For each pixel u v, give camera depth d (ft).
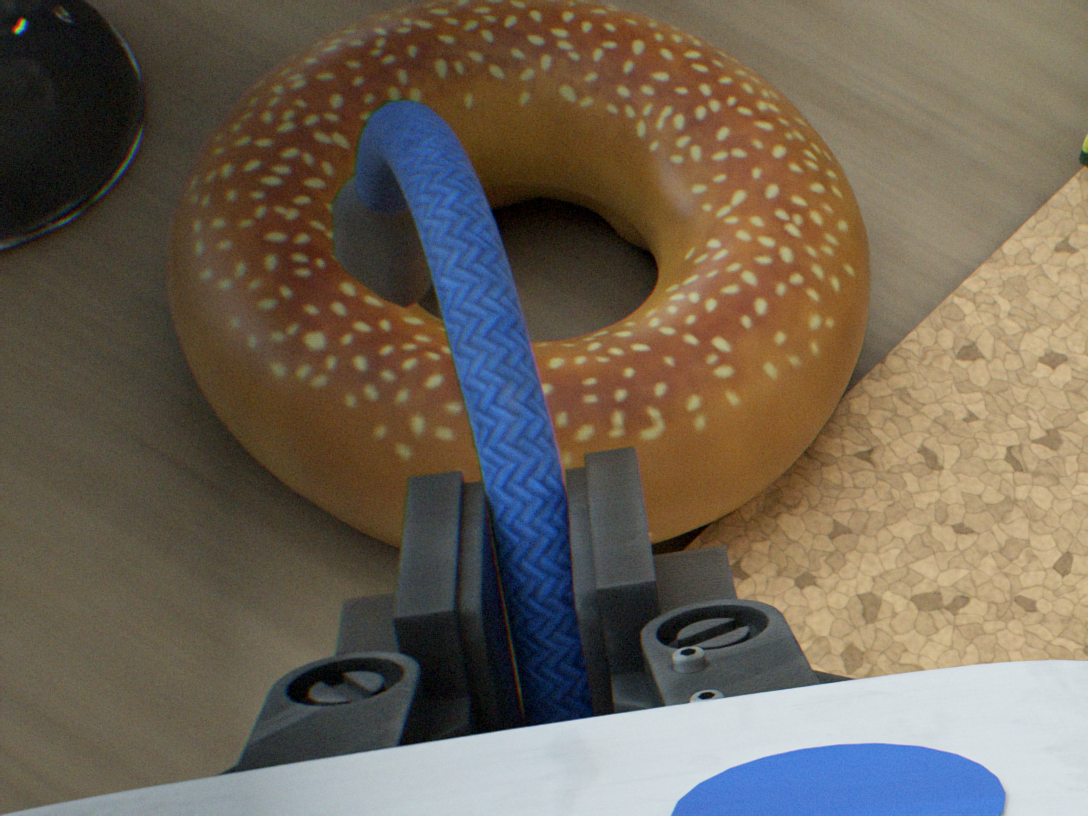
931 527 1.266
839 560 1.246
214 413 1.241
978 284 1.356
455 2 1.276
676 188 1.245
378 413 1.130
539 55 1.263
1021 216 1.400
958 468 1.289
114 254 1.281
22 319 1.251
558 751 0.558
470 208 0.809
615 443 1.142
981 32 1.470
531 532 0.785
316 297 1.150
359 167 0.955
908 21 1.465
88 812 0.557
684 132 1.251
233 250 1.165
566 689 0.804
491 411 0.785
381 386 1.131
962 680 0.585
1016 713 0.560
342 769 0.565
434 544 0.738
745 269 1.202
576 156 1.276
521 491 0.783
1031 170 1.419
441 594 0.701
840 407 1.297
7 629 1.159
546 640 0.796
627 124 1.262
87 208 1.294
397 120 0.858
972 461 1.293
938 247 1.377
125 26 1.363
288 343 1.140
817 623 1.225
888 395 1.306
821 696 0.582
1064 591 1.259
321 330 1.142
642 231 1.283
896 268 1.364
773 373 1.182
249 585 1.193
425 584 0.709
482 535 0.754
